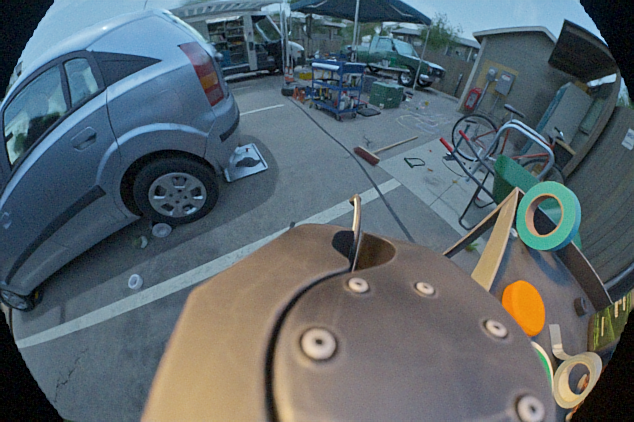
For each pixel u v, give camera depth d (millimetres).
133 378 425
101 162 497
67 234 485
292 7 3250
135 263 885
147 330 628
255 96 3511
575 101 751
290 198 1354
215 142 893
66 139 323
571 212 112
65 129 304
